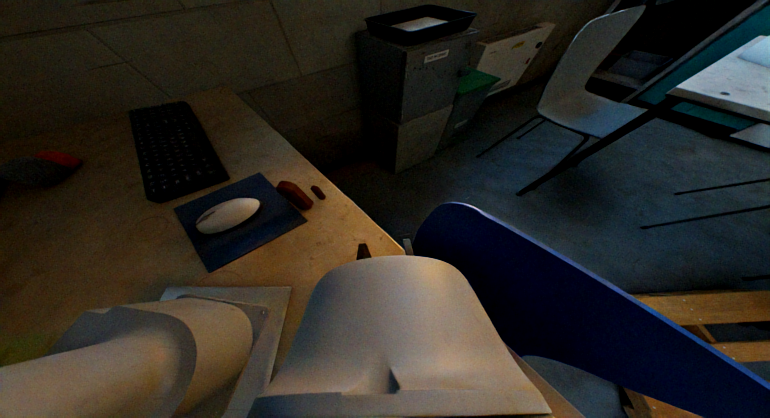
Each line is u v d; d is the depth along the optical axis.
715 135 1.422
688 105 1.387
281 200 0.332
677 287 0.875
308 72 0.724
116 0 0.410
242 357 0.196
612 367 0.265
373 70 0.751
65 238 0.305
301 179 0.361
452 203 0.273
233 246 0.288
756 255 0.944
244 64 0.607
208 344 0.165
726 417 0.191
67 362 0.115
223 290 0.246
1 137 0.480
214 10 0.488
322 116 0.917
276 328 0.222
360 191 1.220
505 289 0.334
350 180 1.273
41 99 0.464
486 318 0.062
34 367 0.107
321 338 0.054
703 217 0.861
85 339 0.160
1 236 0.310
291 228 0.302
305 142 0.993
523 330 0.375
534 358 0.750
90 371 0.117
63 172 0.370
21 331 0.237
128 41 0.460
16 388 0.095
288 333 0.229
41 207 0.340
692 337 0.172
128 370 0.129
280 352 0.219
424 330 0.051
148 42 0.476
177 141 0.400
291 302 0.247
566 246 0.992
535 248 0.228
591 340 0.263
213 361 0.164
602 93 1.776
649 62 1.561
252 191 0.345
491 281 0.349
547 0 1.051
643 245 0.985
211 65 0.570
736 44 1.129
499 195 1.177
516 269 0.278
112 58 0.468
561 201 1.143
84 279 0.269
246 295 0.242
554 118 0.894
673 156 1.320
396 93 0.746
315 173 0.369
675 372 0.202
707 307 0.740
